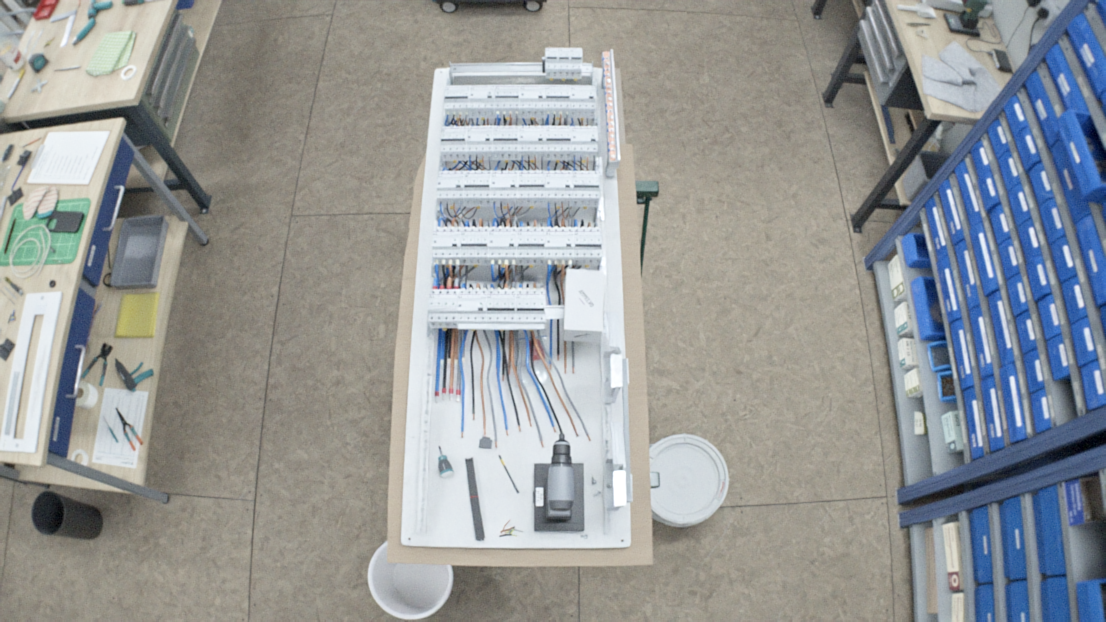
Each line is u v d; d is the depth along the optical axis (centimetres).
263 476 259.9
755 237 298.1
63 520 221.1
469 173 190.2
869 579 245.6
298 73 331.0
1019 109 174.2
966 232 211.2
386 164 310.5
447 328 192.7
